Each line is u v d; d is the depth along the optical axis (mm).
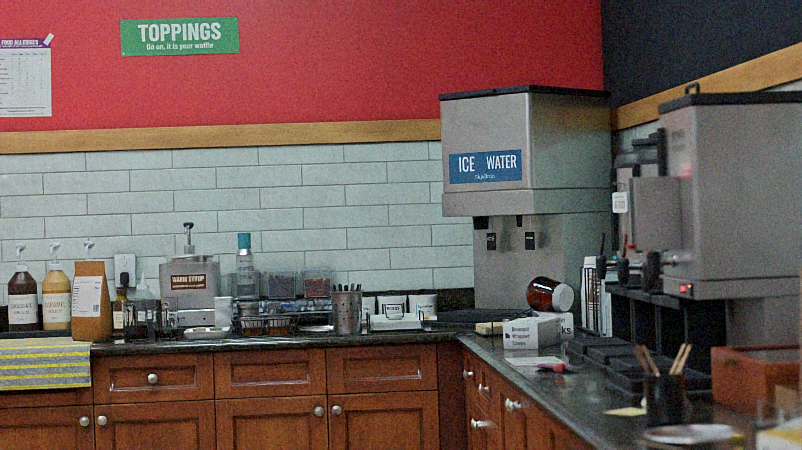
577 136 4767
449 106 4785
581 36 5233
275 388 4543
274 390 4543
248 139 5132
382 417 4574
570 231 4723
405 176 5183
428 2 5194
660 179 2823
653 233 2823
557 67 5227
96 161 5108
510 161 4624
